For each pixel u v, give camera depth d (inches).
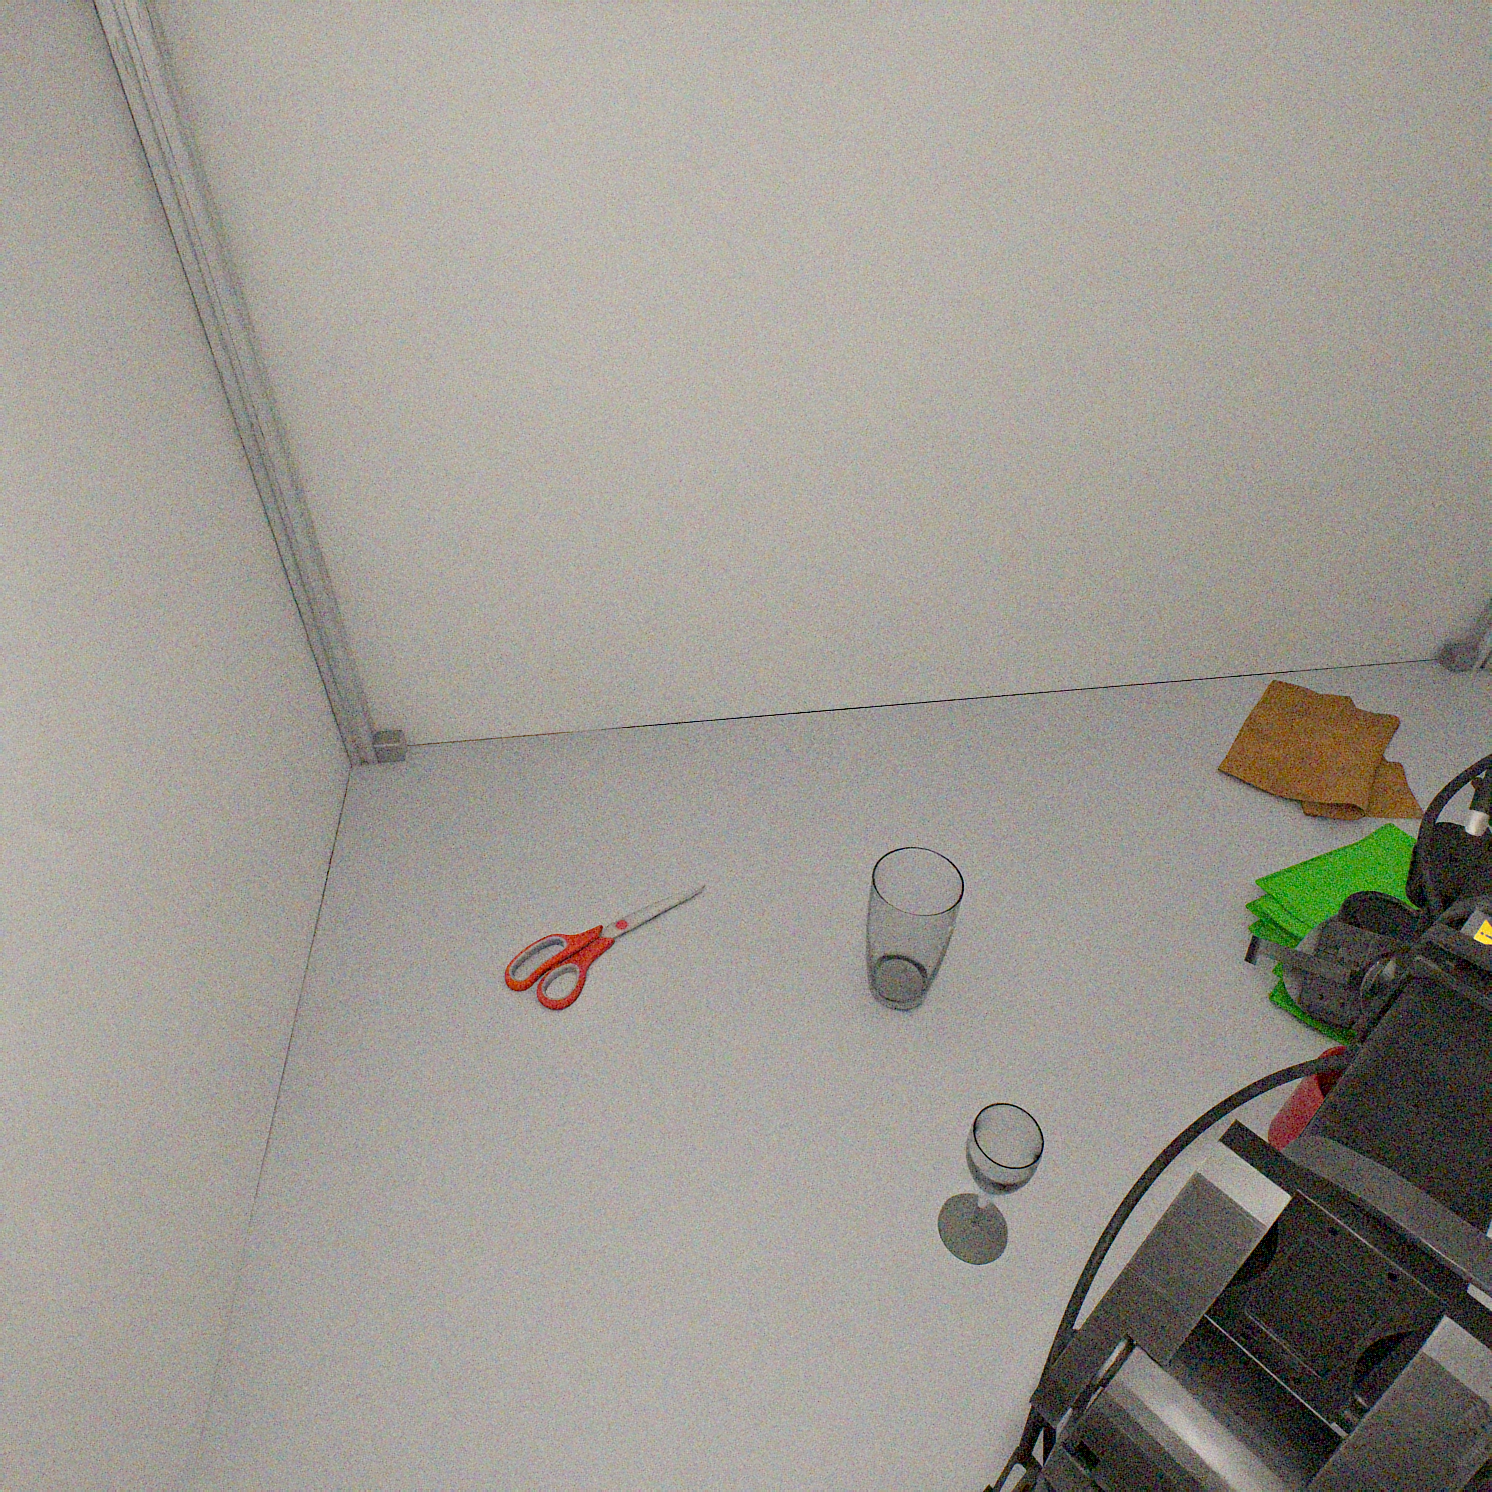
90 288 24.87
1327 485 43.75
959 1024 34.92
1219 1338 11.89
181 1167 25.60
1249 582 46.72
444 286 33.20
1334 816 42.15
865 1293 28.22
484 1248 29.00
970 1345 27.25
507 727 45.85
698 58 30.08
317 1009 35.01
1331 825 42.63
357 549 38.94
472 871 39.97
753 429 38.11
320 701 40.84
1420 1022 15.05
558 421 36.78
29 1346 18.99
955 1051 34.11
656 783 44.01
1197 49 31.90
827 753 45.69
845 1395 26.31
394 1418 25.77
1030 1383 26.58
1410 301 38.65
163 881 25.98
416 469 37.18
